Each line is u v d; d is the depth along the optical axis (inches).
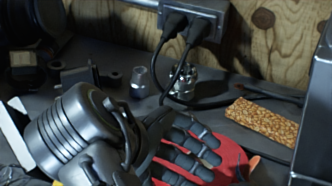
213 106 45.04
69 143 26.56
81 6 49.62
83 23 50.36
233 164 39.62
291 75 47.09
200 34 43.60
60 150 26.63
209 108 45.03
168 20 44.42
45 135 26.80
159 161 39.47
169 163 39.40
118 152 26.80
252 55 47.23
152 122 30.97
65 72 42.89
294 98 45.40
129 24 49.11
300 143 32.66
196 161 37.08
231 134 43.20
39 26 45.91
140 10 48.20
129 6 48.32
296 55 46.16
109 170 25.72
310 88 30.91
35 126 27.26
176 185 37.00
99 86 42.49
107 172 25.65
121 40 50.07
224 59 48.12
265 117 43.70
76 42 49.92
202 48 48.22
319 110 31.37
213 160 36.56
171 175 36.79
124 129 26.99
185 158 36.90
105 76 46.08
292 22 44.98
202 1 45.18
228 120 44.22
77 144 26.50
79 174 25.82
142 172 31.07
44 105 44.34
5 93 45.05
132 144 28.58
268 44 46.39
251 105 44.55
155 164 36.02
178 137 35.82
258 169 40.95
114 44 50.00
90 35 50.73
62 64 46.57
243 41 46.88
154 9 47.79
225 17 45.07
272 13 45.09
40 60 44.64
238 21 46.19
